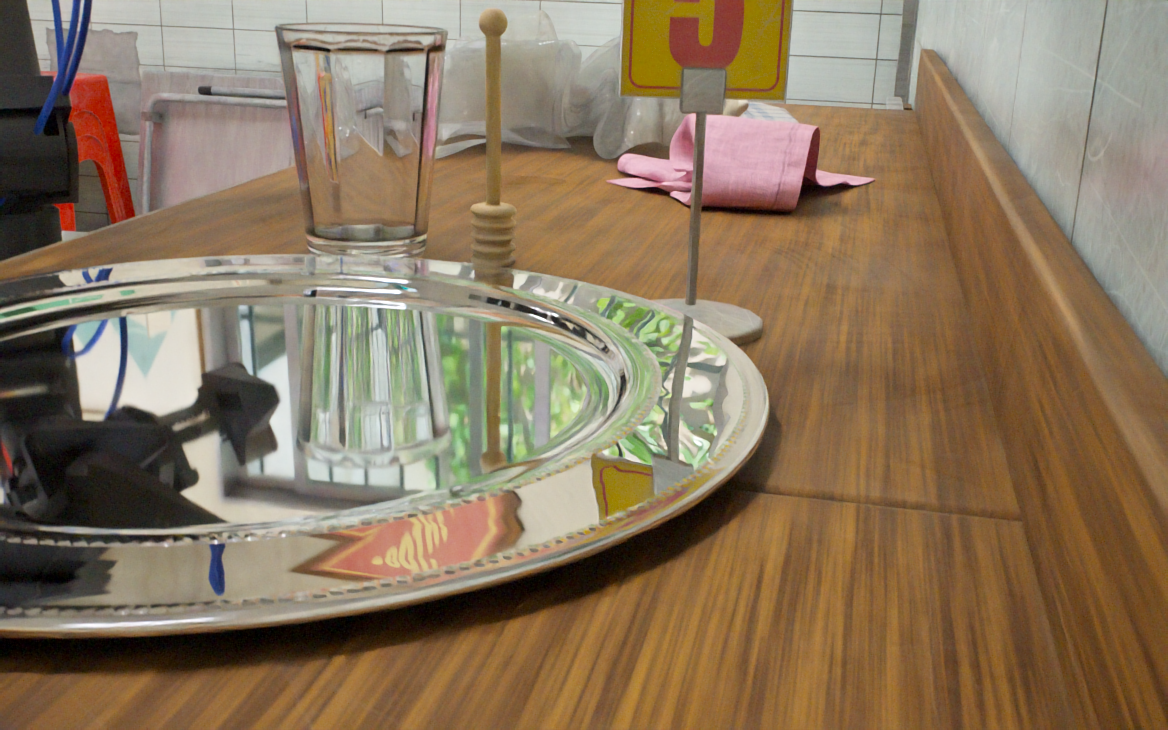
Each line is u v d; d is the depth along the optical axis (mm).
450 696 238
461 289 492
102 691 235
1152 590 186
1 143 847
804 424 386
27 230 888
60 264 548
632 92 456
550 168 846
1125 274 301
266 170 3252
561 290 492
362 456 341
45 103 857
